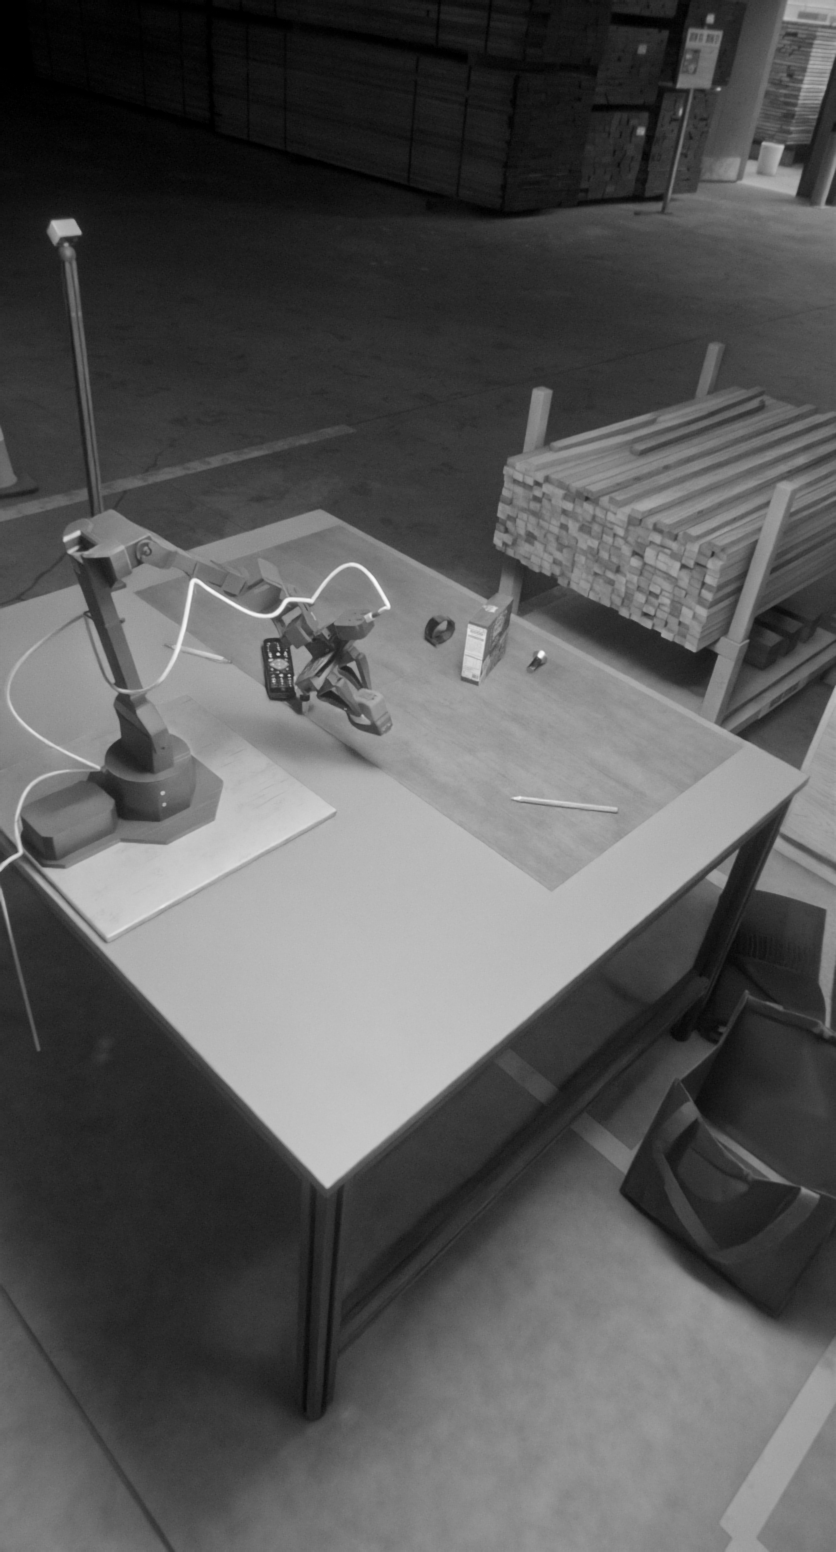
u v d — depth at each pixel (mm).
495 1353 1659
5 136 10513
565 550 2682
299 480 4341
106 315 5941
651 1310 1738
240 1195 1827
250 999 1264
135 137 11296
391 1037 1240
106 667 1804
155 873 1402
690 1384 1651
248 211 8700
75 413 4693
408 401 5270
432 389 5459
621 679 1940
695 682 3024
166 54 12080
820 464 2906
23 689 1728
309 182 10112
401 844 1514
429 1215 1832
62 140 10662
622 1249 1817
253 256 7438
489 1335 1680
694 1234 1714
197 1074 2014
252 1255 1745
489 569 3859
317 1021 1248
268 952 1326
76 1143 1875
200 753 1619
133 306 6138
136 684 1364
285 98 10695
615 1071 1852
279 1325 1661
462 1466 1529
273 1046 1213
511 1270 1768
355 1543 1442
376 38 10871
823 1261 1836
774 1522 1512
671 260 8806
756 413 3218
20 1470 1471
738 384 6083
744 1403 1637
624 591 2613
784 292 8232
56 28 13388
